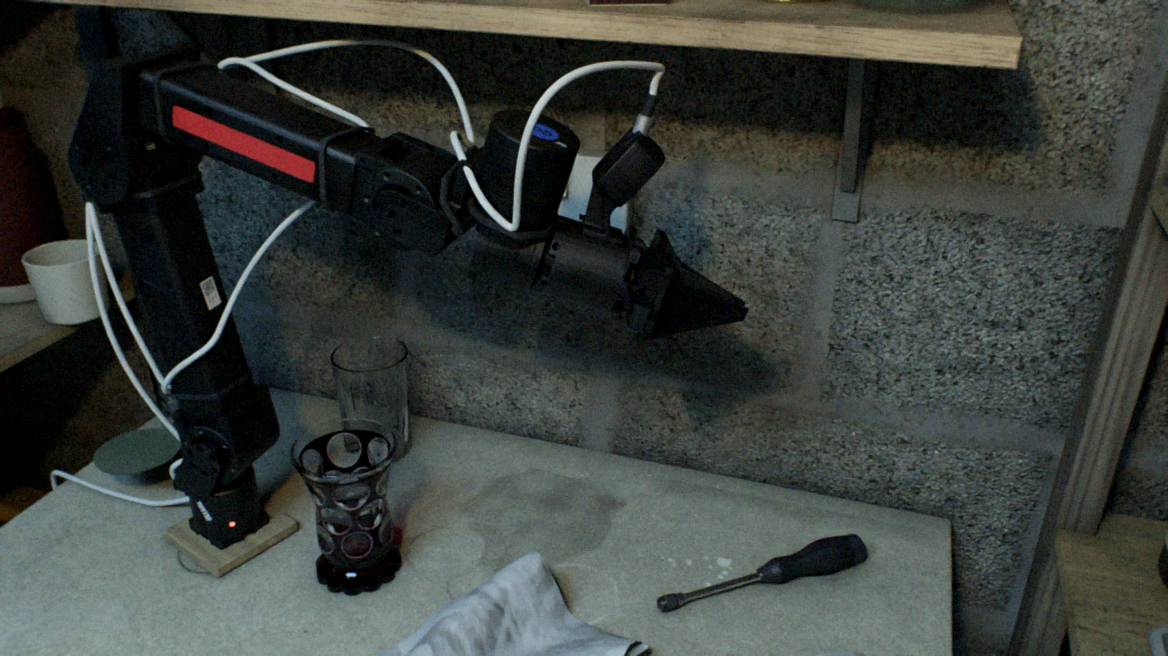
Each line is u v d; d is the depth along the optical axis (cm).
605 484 101.7
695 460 104.2
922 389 92.4
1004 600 99.4
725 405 100.2
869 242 87.9
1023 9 76.1
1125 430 80.6
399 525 95.3
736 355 97.2
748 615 84.5
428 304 106.7
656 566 90.2
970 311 87.7
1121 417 80.2
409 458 105.7
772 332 94.9
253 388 87.0
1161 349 83.8
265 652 80.2
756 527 95.5
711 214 91.7
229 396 84.1
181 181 77.6
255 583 87.7
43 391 134.0
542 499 99.3
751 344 96.1
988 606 100.3
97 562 90.1
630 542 93.3
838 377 94.6
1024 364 88.2
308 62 98.7
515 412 109.3
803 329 93.7
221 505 88.4
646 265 66.5
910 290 88.6
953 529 97.8
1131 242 74.9
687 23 65.0
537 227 65.8
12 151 101.8
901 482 97.4
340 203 69.6
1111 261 82.0
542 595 81.9
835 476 99.5
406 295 107.0
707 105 87.3
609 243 67.8
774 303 93.5
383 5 71.5
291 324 114.2
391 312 108.9
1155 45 74.2
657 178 91.8
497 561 90.6
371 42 78.7
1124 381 78.9
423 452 106.7
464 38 92.1
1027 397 89.5
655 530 94.9
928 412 93.2
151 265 78.4
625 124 90.5
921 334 90.0
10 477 145.1
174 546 92.2
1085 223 81.3
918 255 86.9
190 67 72.7
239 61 74.8
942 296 87.9
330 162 68.3
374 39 78.6
